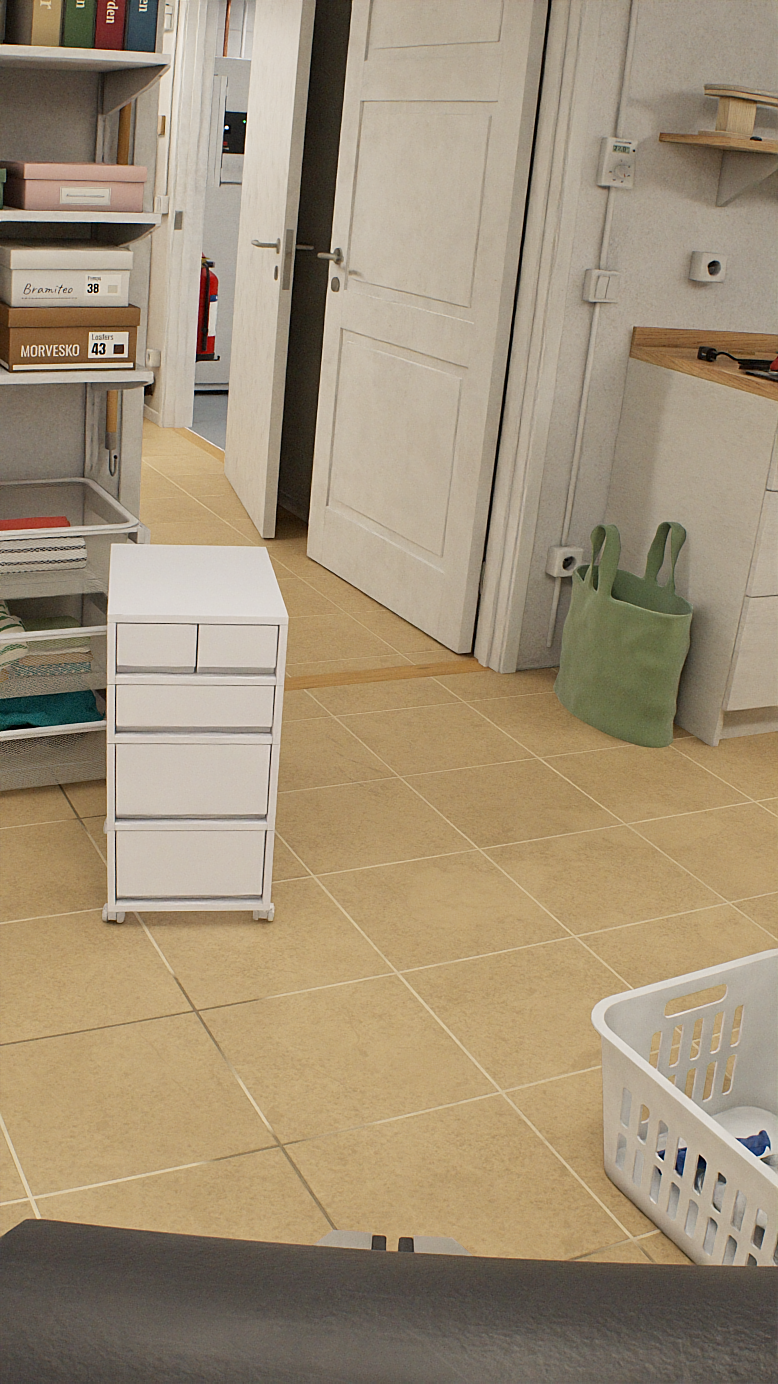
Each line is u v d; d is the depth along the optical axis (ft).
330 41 13.494
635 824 9.005
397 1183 5.646
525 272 10.291
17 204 7.201
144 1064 6.265
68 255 7.245
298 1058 6.416
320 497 13.597
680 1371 0.202
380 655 11.584
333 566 13.543
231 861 7.225
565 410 10.602
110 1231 0.242
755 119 10.172
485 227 10.423
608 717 10.343
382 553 12.620
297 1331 0.208
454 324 11.020
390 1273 0.229
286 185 12.986
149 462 17.565
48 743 8.938
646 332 10.545
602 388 10.659
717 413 9.778
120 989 6.814
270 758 7.030
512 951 7.451
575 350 10.404
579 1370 0.202
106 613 8.848
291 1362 0.201
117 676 6.661
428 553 11.951
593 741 10.236
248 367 15.257
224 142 20.502
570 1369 0.203
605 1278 0.231
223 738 6.896
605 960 7.430
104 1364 0.198
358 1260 0.236
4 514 9.051
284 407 15.624
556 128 9.654
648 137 9.855
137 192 7.270
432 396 11.501
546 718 10.581
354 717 10.309
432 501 11.735
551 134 9.666
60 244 7.615
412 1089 6.261
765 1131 5.663
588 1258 5.287
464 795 9.218
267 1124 5.947
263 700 6.846
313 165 14.205
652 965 7.412
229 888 7.297
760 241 10.692
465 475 11.191
